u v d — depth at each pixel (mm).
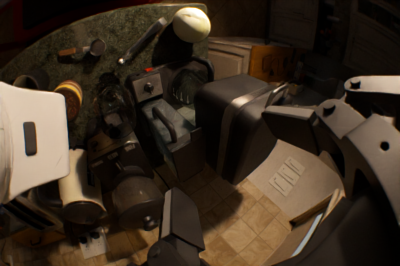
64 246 291
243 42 970
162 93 387
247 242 381
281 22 1445
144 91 349
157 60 386
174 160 265
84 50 232
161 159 635
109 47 282
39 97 53
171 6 302
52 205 182
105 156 240
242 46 755
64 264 223
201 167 345
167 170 641
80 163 305
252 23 1565
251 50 701
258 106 206
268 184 560
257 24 1623
